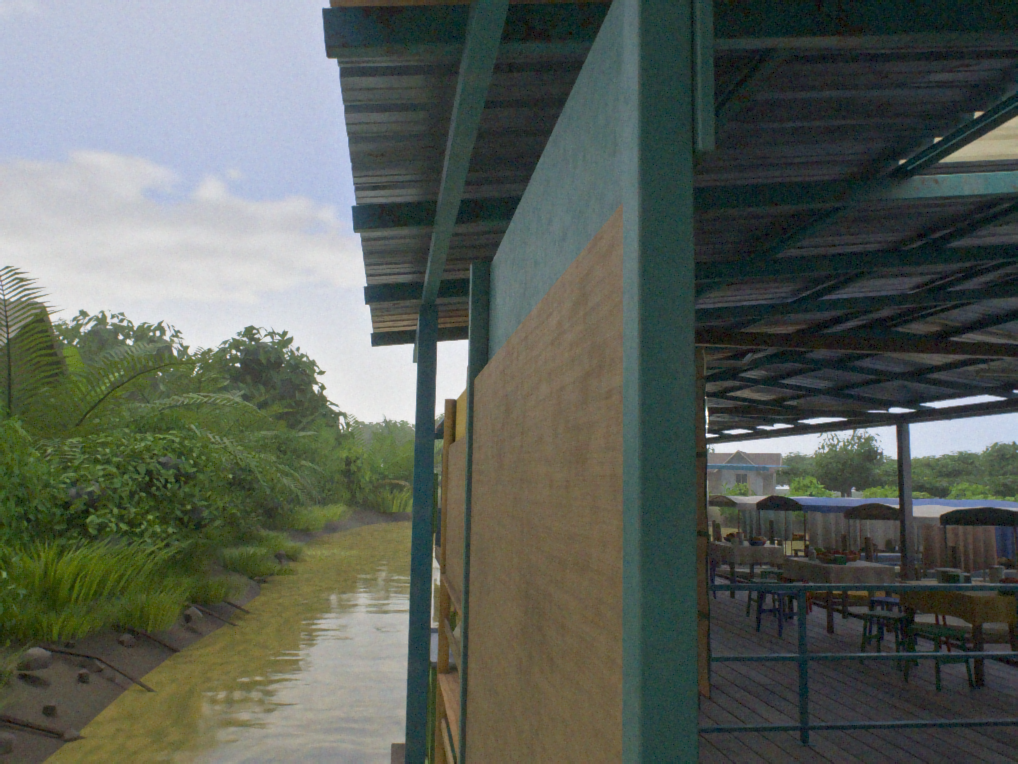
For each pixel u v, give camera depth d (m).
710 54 0.618
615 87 0.856
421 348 3.382
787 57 1.869
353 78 1.888
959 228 3.876
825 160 2.776
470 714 1.765
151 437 13.628
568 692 0.833
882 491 34.120
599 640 0.719
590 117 0.966
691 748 0.564
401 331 4.855
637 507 0.581
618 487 0.675
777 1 1.612
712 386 11.668
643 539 0.576
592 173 0.946
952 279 5.252
